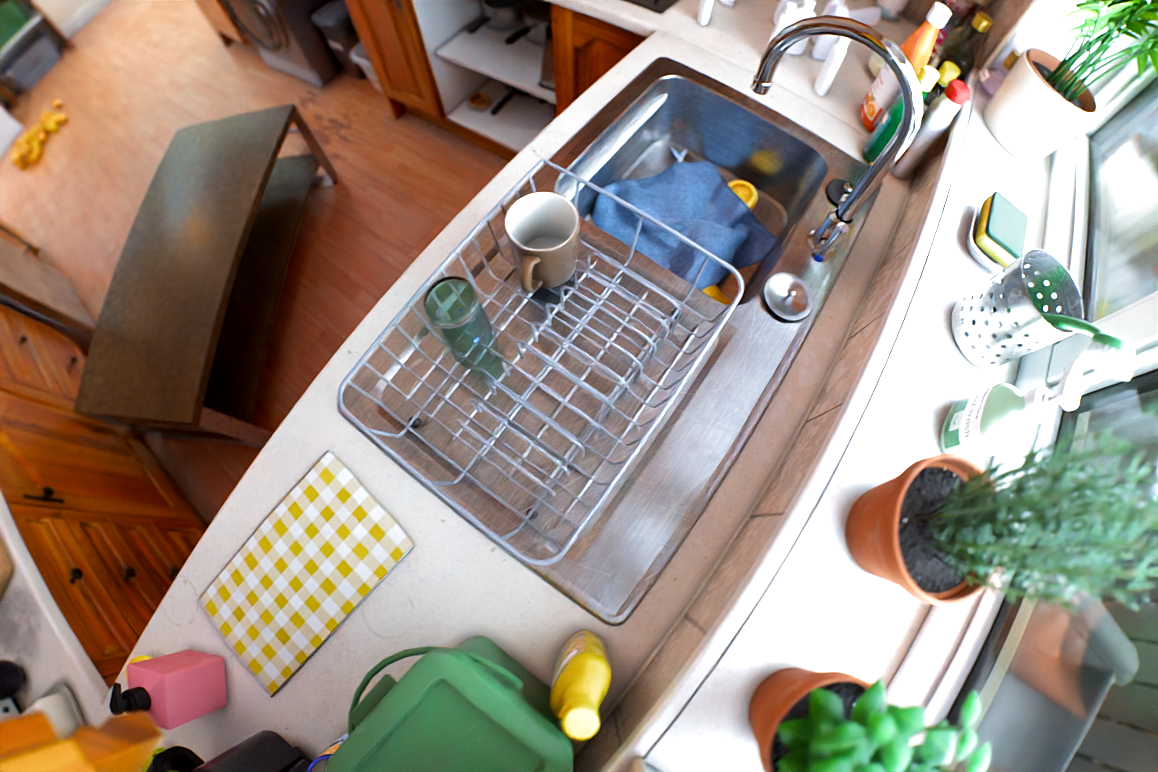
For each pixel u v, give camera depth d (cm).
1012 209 47.7
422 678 39.2
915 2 85.3
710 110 84.5
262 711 54.1
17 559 59.8
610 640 56.6
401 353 67.6
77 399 118.5
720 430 63.2
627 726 45.7
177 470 156.2
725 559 57.3
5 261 129.3
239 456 157.1
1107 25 33.7
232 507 62.3
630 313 68.4
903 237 64.1
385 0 126.4
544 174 75.2
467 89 174.1
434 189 184.5
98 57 250.8
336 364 67.7
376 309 69.9
